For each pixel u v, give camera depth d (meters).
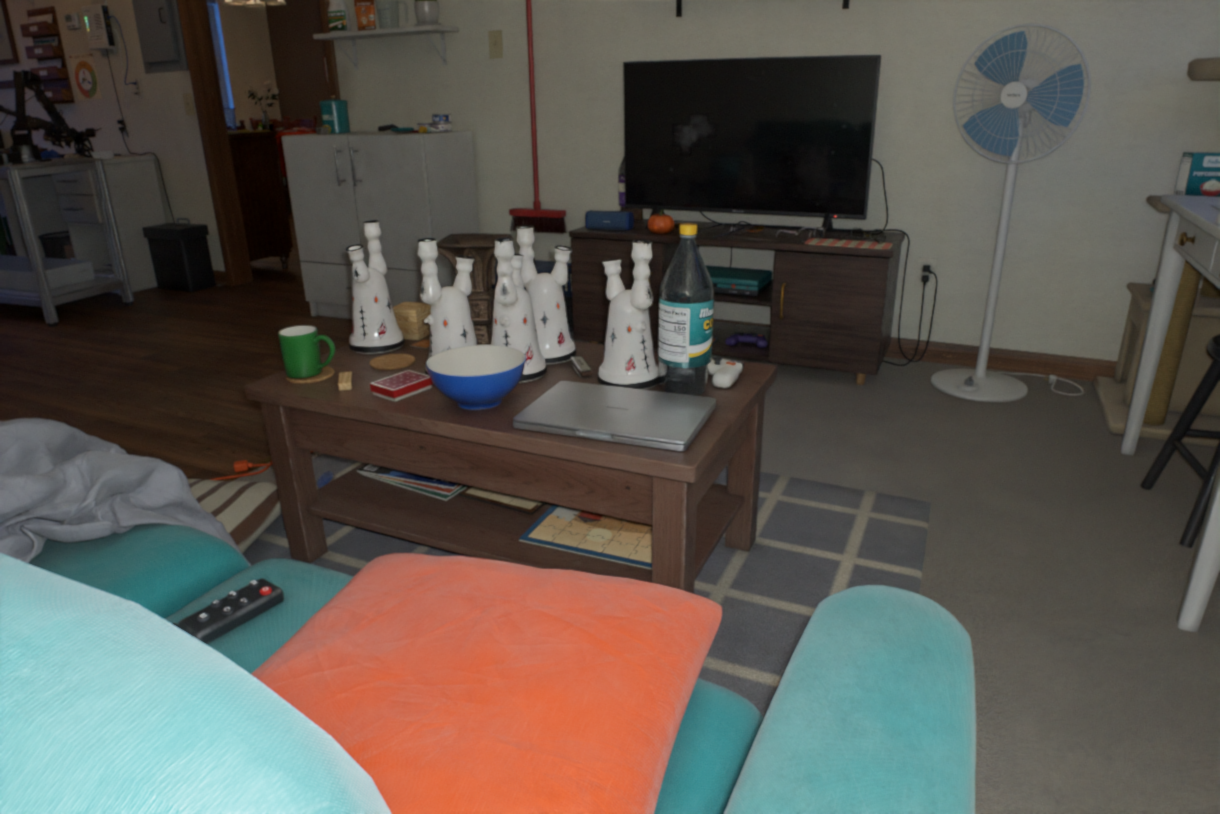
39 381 3.035
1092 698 1.346
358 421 1.582
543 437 1.363
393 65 3.650
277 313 3.962
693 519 1.351
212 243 4.570
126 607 0.262
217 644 0.861
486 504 1.746
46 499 1.027
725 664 1.449
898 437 2.409
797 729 0.510
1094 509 1.968
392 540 1.877
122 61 4.383
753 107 2.865
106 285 4.047
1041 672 1.413
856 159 2.778
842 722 0.512
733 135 2.930
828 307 2.746
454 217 3.544
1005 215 2.578
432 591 0.763
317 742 0.232
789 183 2.905
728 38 2.993
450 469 1.520
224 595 0.950
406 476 1.848
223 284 4.614
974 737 0.527
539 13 3.271
